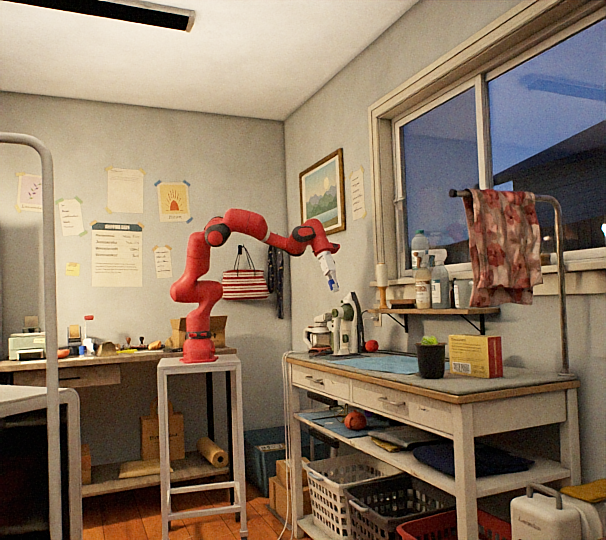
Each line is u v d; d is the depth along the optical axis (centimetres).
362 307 292.6
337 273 319.3
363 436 211.8
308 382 243.3
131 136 349.1
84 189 336.4
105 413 336.1
